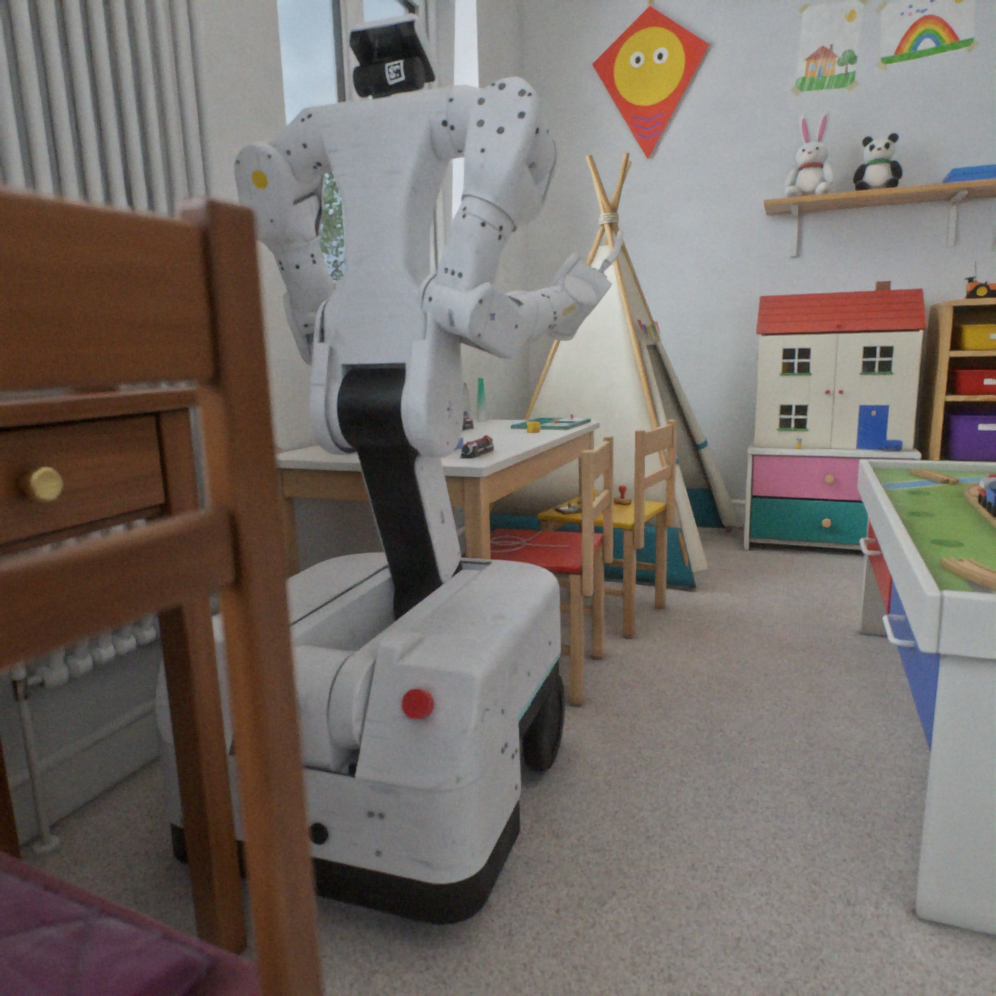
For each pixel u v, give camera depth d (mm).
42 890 452
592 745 1498
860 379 2666
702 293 3131
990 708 943
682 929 1021
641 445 1915
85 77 1185
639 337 2651
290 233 1291
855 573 2560
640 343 2625
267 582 341
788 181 2807
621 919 1042
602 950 989
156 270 282
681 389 2864
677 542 2440
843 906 1056
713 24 2921
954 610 920
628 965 964
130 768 1435
